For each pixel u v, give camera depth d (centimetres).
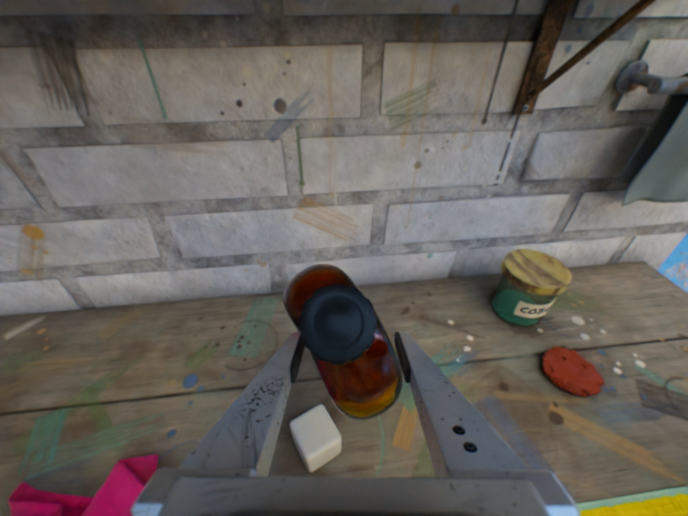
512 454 8.6
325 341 12.3
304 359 42.2
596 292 51.8
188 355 42.7
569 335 45.1
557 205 47.7
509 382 39.6
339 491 5.7
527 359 42.1
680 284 145.1
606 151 43.0
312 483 5.8
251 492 5.7
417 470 32.1
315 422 32.0
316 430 31.4
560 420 35.9
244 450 8.9
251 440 9.3
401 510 5.3
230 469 8.1
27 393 38.6
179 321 47.2
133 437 34.6
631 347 43.5
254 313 48.4
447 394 11.1
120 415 36.5
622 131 41.5
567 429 35.2
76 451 33.6
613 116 40.5
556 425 35.5
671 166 38.5
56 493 30.5
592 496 30.4
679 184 39.8
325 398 38.0
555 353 41.4
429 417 10.0
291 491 5.7
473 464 8.3
